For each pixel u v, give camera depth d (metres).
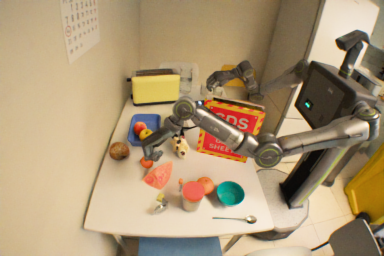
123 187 0.750
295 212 1.200
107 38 0.855
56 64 0.460
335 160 0.902
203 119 0.605
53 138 0.475
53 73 0.451
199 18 1.588
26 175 0.345
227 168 0.895
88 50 0.664
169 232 0.623
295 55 1.334
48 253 0.377
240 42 1.750
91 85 0.738
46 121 0.437
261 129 1.959
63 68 0.502
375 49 1.727
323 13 0.966
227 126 0.619
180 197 0.748
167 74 1.239
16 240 0.269
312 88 0.831
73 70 0.569
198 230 0.640
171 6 1.502
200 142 0.920
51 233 0.415
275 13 1.559
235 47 1.782
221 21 1.613
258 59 1.869
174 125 0.612
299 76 0.959
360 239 0.564
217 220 0.679
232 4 1.512
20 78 0.316
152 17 1.552
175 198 0.741
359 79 0.700
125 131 1.030
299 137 0.598
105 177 0.776
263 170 1.513
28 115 0.358
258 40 1.738
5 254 0.223
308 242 1.229
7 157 0.284
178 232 0.627
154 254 0.777
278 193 1.334
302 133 0.613
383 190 1.107
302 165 1.152
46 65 0.411
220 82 1.073
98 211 0.645
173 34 1.671
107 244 0.890
